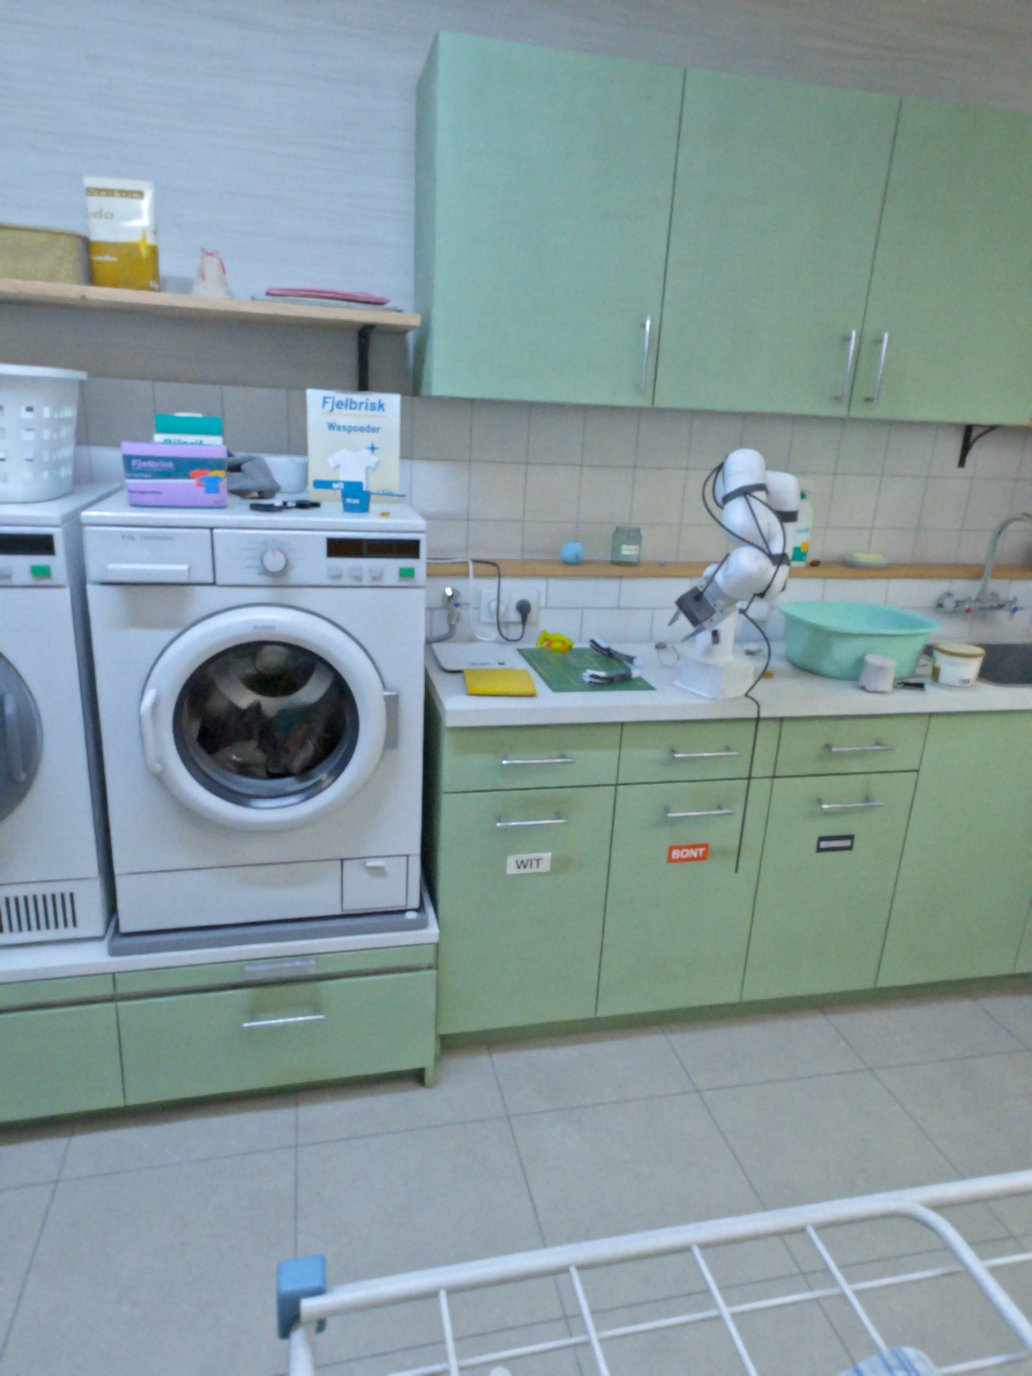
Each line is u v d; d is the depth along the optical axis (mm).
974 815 2201
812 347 2035
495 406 2238
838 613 2351
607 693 1930
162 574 1549
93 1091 1805
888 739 2072
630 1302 1561
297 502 1723
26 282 1689
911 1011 2371
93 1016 1754
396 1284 588
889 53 2198
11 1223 1654
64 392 1674
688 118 1828
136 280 1775
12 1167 1768
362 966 1857
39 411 1582
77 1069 1782
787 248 1953
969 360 2132
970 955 2345
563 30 2025
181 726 1653
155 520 1553
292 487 1997
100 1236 1635
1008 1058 2218
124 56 1862
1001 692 2091
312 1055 1896
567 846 1967
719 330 1975
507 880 1959
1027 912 2342
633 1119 1957
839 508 2541
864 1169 1864
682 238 1897
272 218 2008
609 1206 1742
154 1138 1847
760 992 2224
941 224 2015
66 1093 1793
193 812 1734
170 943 1751
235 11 1881
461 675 2004
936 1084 2115
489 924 1984
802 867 2132
